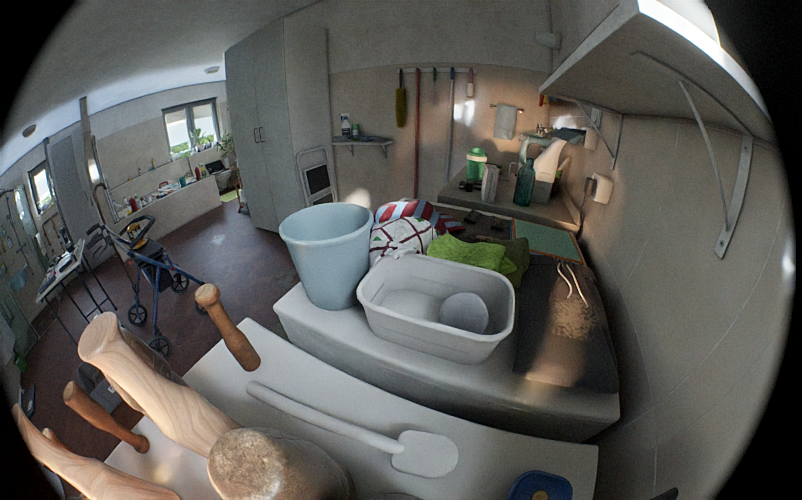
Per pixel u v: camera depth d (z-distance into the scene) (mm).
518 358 260
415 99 1626
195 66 2047
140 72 1274
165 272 1122
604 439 208
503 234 596
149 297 1530
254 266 1942
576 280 362
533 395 243
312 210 401
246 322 350
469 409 295
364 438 181
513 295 297
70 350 766
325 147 2049
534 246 532
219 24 1208
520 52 1096
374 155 2046
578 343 257
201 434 114
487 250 408
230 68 1505
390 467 186
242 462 71
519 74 1195
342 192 2421
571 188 758
